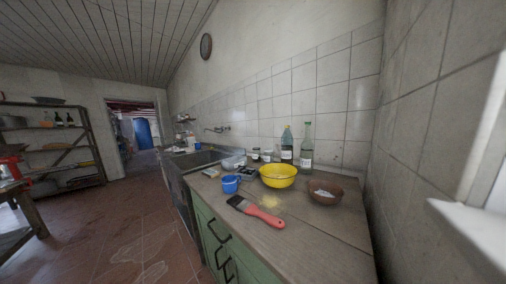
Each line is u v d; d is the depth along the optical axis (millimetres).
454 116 112
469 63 101
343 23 464
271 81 769
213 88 1305
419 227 144
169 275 779
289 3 595
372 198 369
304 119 665
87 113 2107
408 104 206
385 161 297
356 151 519
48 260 855
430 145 143
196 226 764
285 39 650
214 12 1063
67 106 1835
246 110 987
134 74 2192
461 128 104
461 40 109
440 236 113
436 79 141
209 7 1052
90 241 1028
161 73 2256
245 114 1004
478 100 91
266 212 342
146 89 2797
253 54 830
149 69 2066
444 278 101
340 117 540
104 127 2312
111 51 1508
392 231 211
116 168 2503
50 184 1742
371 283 166
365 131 484
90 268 809
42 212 1430
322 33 523
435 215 100
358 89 475
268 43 730
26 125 1579
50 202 1657
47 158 1820
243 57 904
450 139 115
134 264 844
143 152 5921
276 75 735
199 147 1458
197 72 1537
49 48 1334
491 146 87
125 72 2085
